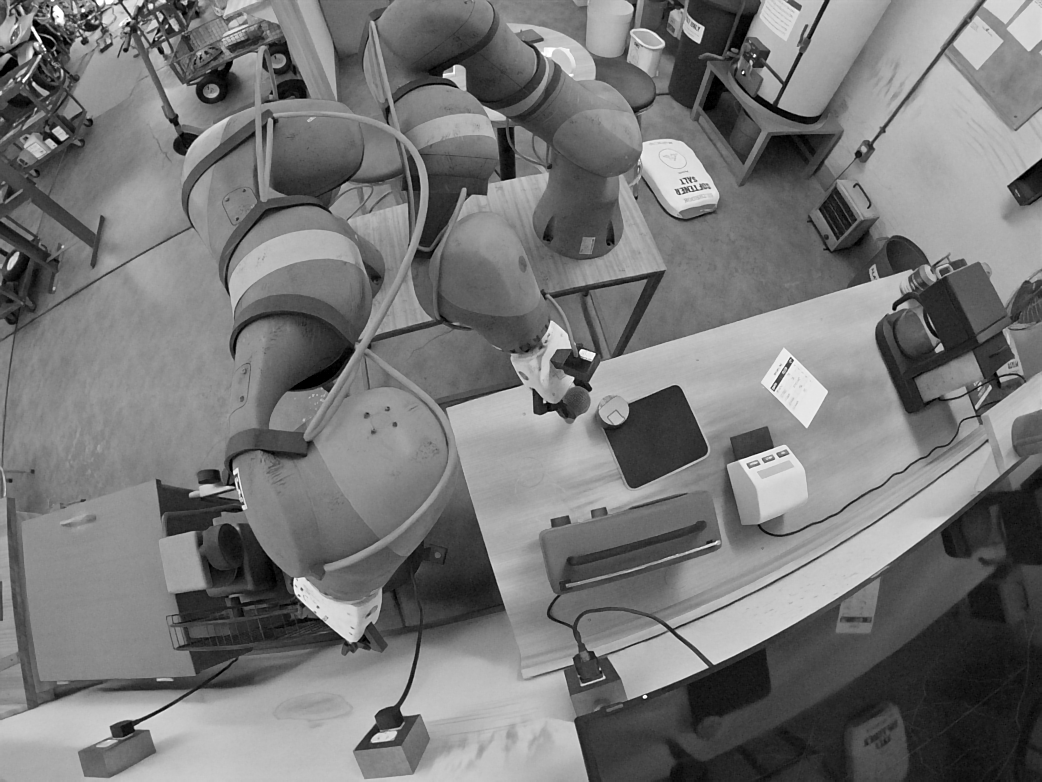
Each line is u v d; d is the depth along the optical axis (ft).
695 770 0.693
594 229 3.522
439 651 3.716
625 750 0.881
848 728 0.590
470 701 2.242
